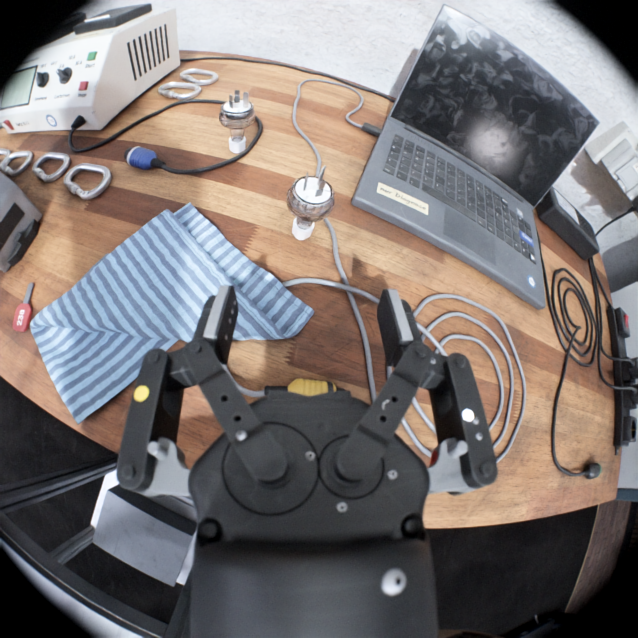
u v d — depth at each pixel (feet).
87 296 0.607
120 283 0.677
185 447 0.617
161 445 0.259
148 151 0.796
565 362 1.020
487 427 0.289
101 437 0.560
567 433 0.915
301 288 0.832
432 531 3.113
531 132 0.972
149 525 1.831
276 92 1.172
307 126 1.105
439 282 0.967
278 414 0.297
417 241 1.006
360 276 0.893
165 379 0.318
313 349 0.782
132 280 0.694
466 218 1.059
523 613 2.646
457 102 1.013
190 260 0.754
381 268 0.923
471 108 1.010
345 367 0.786
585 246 1.323
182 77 1.064
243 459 0.233
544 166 1.073
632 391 0.931
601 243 1.937
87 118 0.753
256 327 0.720
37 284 0.619
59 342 0.591
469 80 0.903
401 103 1.108
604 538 3.616
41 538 1.734
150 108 0.966
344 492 0.241
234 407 0.278
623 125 0.799
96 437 0.555
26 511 1.798
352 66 1.438
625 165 0.893
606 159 1.030
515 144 1.059
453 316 0.934
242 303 0.746
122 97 0.844
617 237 1.734
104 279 0.654
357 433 0.260
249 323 0.719
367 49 1.274
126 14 0.551
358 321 0.828
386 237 0.974
